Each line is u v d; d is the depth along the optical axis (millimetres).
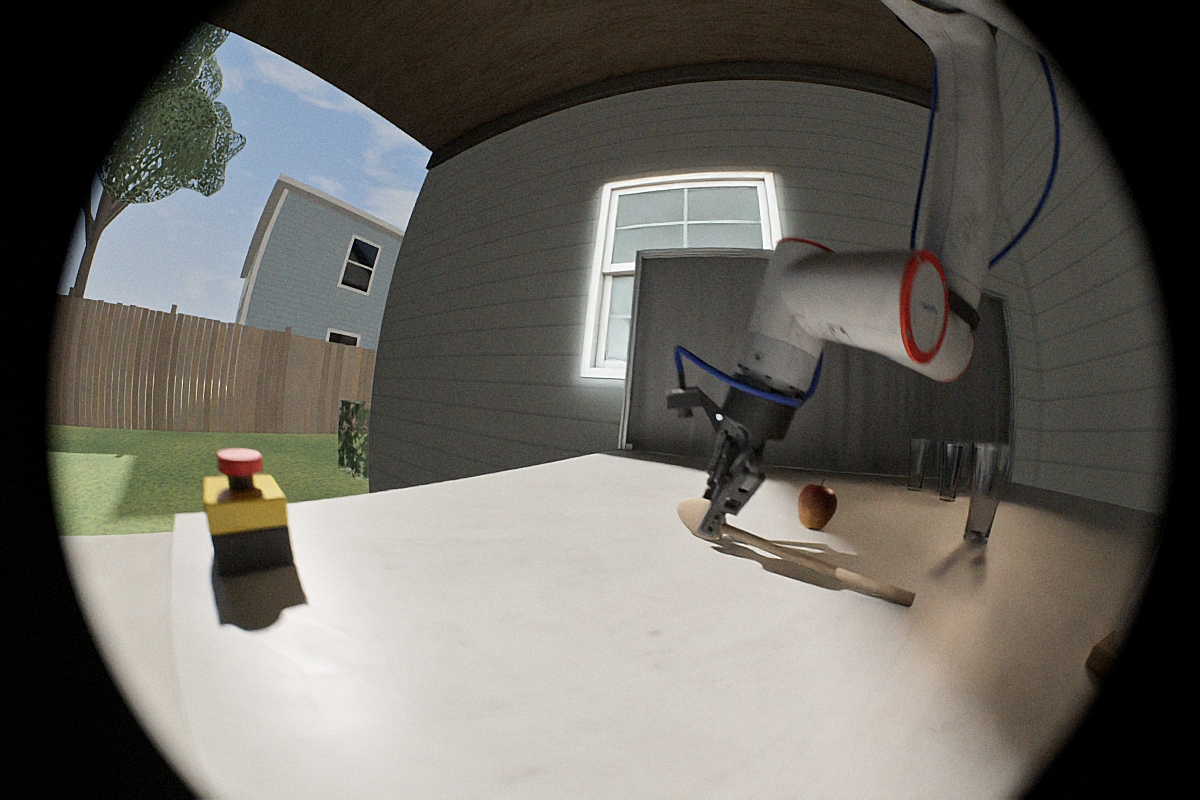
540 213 1617
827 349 1011
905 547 265
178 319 1494
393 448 2021
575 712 100
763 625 170
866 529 349
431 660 113
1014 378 601
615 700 110
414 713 76
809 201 1088
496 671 118
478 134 1931
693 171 1296
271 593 100
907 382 881
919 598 155
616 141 1465
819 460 1000
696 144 1290
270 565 119
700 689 116
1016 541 174
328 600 124
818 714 83
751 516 436
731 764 67
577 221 1520
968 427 746
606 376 1406
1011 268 619
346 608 125
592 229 1483
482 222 1798
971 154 85
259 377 3171
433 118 1722
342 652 91
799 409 1050
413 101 1462
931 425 833
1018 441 642
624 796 56
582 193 1521
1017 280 607
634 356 1254
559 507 421
